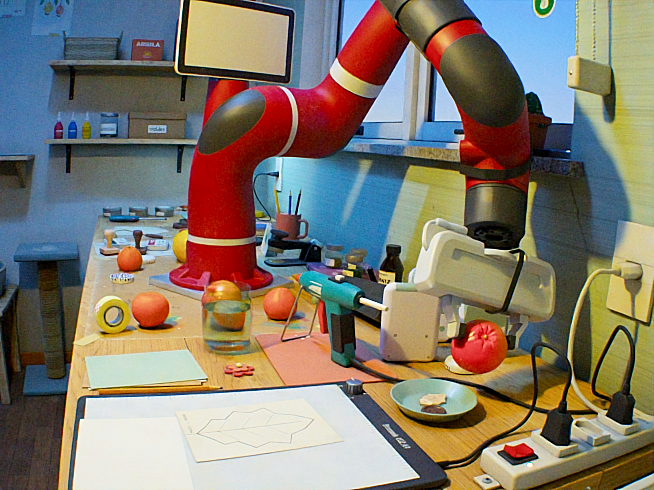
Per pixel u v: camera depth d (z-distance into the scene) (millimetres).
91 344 765
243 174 1032
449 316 661
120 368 688
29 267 2270
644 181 653
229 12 1002
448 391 677
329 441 543
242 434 543
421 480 480
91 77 2216
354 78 1020
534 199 861
